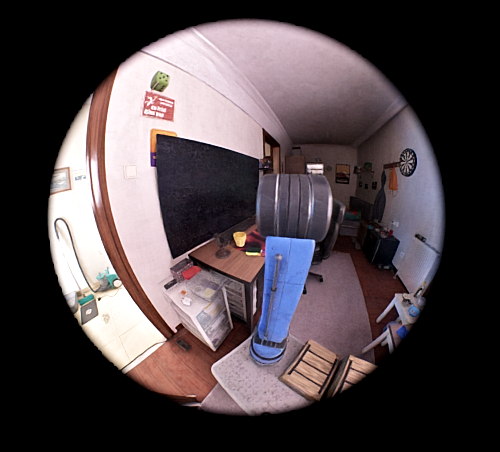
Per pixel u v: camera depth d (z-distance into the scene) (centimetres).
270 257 20.6
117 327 58.3
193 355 58.8
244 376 35.8
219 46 51.1
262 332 29.9
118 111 31.4
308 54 53.9
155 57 29.6
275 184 17.5
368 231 161.6
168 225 66.4
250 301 67.2
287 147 354.3
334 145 331.9
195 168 77.0
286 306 23.5
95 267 95.2
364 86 67.8
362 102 98.7
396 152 111.4
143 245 59.4
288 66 76.5
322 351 37.4
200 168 80.7
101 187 35.3
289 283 21.1
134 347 48.6
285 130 277.6
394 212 132.3
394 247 112.6
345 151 323.5
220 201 106.3
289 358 44.1
